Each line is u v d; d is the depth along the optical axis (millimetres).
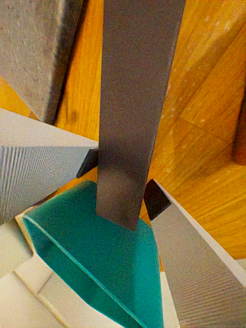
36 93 73
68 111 83
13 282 138
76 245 52
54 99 75
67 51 58
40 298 138
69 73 69
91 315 146
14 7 53
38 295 139
